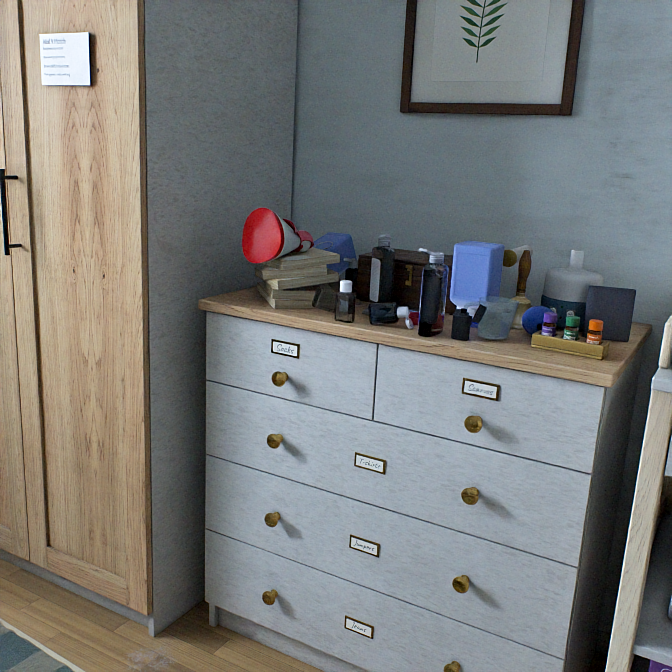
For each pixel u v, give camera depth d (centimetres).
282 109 195.4
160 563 182.9
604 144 165.2
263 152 191.4
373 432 152.7
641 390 171.5
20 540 202.5
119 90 153.8
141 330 164.1
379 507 155.8
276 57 189.4
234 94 177.4
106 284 167.9
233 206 184.3
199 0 161.9
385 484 153.7
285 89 195.1
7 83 170.0
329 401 156.6
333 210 202.6
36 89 166.9
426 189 188.1
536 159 173.2
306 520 166.0
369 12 186.5
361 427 153.9
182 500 186.3
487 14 171.2
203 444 190.0
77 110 161.9
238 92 178.6
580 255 154.0
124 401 171.3
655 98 158.4
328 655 175.0
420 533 151.8
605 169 166.1
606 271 170.3
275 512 169.7
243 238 162.3
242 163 184.6
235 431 171.3
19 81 168.0
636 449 174.7
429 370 143.6
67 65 159.6
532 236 177.1
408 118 186.8
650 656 121.5
